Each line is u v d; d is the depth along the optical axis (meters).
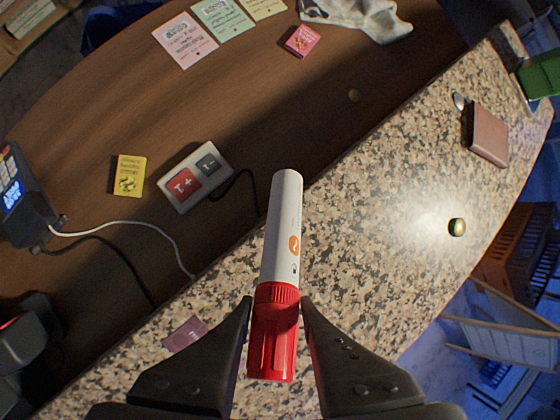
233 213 0.418
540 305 1.916
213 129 0.408
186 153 0.400
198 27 0.395
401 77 0.484
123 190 0.365
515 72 0.370
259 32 0.419
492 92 0.361
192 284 0.264
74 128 0.355
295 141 0.437
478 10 0.482
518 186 0.380
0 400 0.193
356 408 0.060
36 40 0.905
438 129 0.327
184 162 0.375
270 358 0.114
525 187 1.734
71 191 0.358
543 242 1.328
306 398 0.293
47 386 0.303
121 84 0.371
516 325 1.090
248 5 0.412
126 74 0.372
